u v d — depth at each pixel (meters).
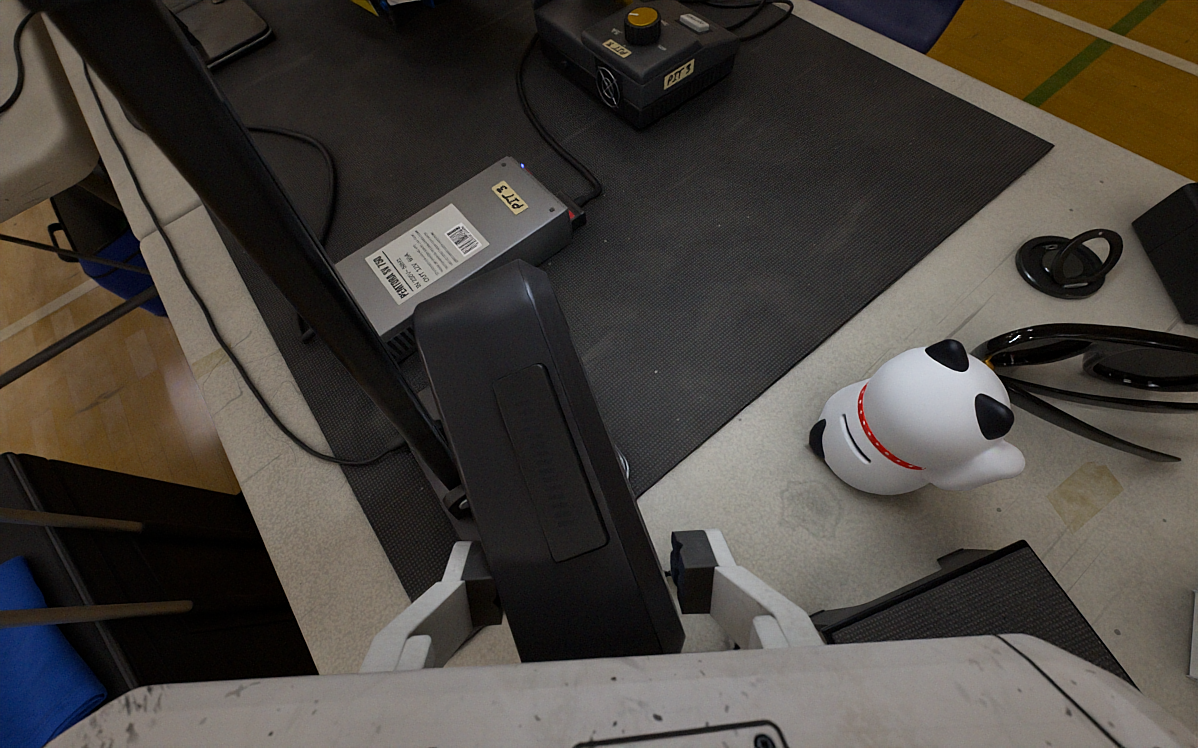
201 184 0.091
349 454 0.342
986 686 0.083
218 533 0.830
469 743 0.077
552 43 0.475
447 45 0.548
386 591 0.304
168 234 0.467
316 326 0.132
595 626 0.117
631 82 0.408
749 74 0.473
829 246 0.376
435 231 0.370
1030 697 0.081
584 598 0.118
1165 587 0.262
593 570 0.118
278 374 0.383
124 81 0.074
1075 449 0.297
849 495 0.300
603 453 0.125
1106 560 0.271
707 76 0.446
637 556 0.120
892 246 0.370
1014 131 0.406
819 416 0.323
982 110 0.420
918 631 0.222
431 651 0.104
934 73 0.452
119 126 0.554
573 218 0.392
